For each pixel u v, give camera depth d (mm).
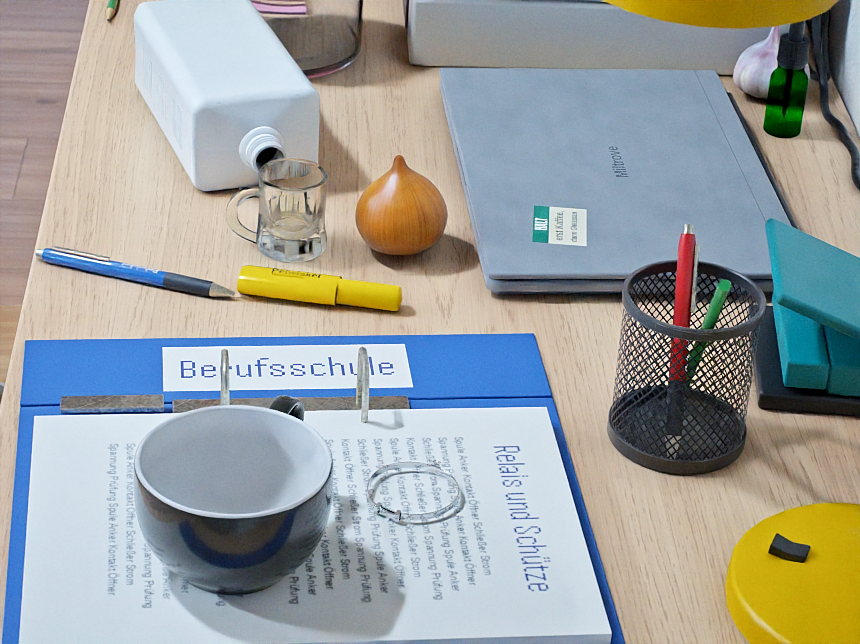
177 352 1368
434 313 1431
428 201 1465
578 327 1426
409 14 1767
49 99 3362
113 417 1280
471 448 1272
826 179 1626
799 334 1366
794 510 1236
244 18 1640
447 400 1338
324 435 1276
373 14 1841
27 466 1256
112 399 1303
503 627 1135
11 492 1239
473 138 1607
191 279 1432
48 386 1328
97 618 1123
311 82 1721
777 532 1214
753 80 1714
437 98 1708
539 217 1508
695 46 1757
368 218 1467
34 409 1306
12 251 2960
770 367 1373
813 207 1586
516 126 1628
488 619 1140
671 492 1273
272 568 1119
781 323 1380
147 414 1284
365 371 1276
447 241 1514
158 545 1121
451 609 1145
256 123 1530
